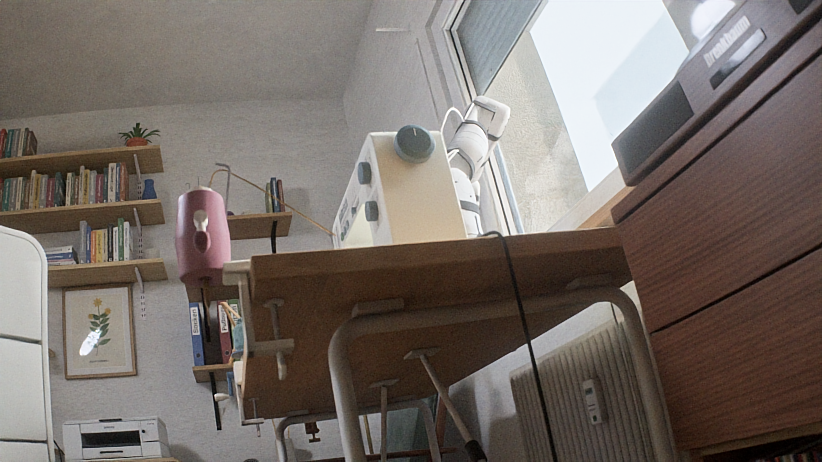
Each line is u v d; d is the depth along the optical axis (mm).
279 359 670
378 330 767
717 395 493
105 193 2913
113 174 2964
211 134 3473
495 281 790
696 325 521
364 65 3256
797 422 401
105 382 2783
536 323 1115
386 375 1354
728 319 480
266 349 658
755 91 428
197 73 3278
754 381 449
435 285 756
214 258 673
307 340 908
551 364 1409
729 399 477
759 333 444
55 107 3219
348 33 3229
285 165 3505
